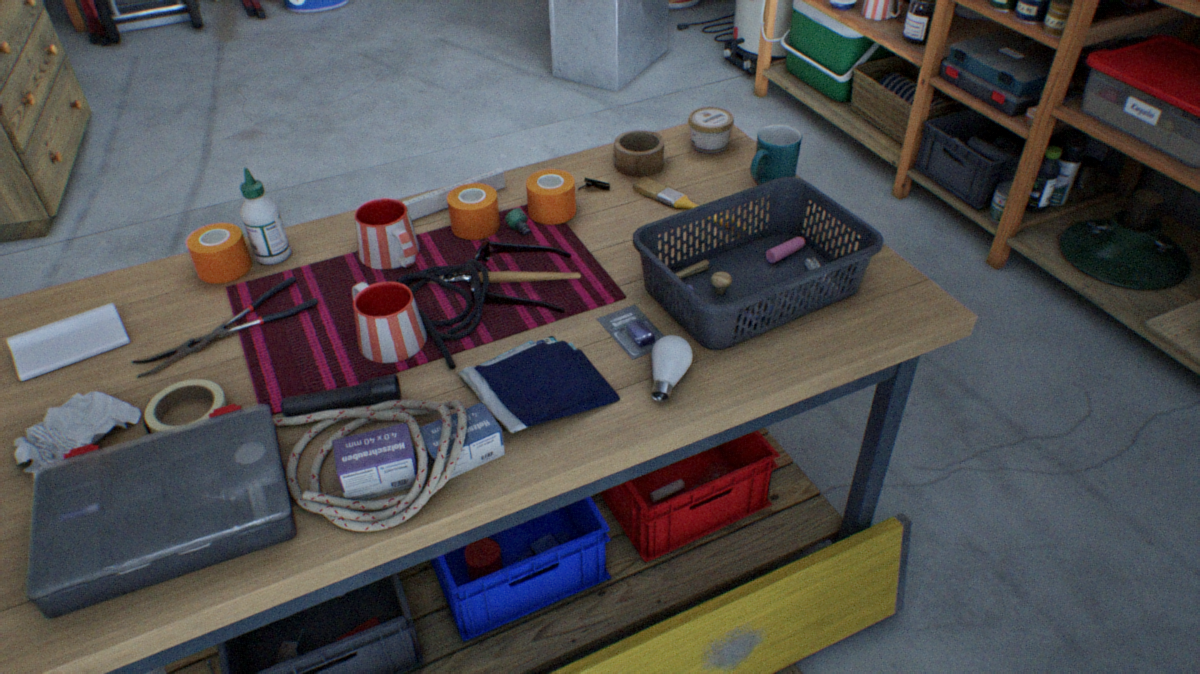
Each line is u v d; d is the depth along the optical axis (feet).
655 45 12.743
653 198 5.502
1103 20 8.004
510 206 5.475
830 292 4.733
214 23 14.140
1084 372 7.961
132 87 12.516
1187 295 8.124
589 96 12.098
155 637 3.401
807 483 6.336
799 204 5.062
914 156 9.743
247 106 12.050
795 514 6.138
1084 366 8.017
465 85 12.411
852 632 5.988
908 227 9.667
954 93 8.887
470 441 3.826
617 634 5.553
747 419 4.272
